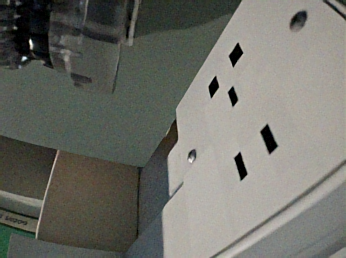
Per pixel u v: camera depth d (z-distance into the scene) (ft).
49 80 0.709
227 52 0.343
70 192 1.071
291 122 0.210
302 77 0.211
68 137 0.869
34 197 1.608
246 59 0.296
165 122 0.853
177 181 0.867
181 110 0.440
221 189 0.274
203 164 0.323
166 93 0.769
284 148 0.210
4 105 0.754
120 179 1.218
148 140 0.908
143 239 0.782
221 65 0.349
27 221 1.717
